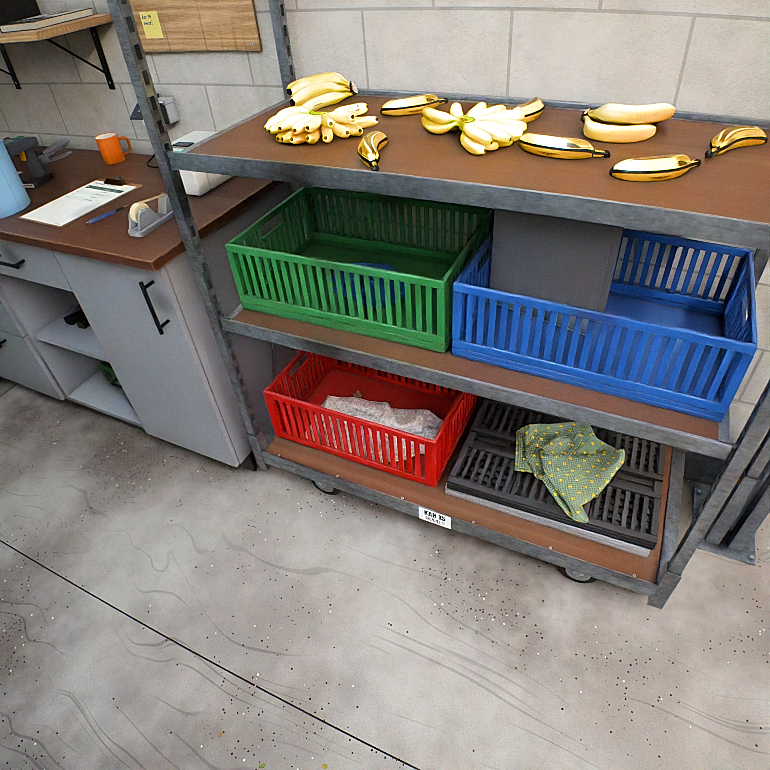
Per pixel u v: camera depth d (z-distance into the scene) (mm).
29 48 1906
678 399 1099
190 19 1560
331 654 1520
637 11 1121
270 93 1626
